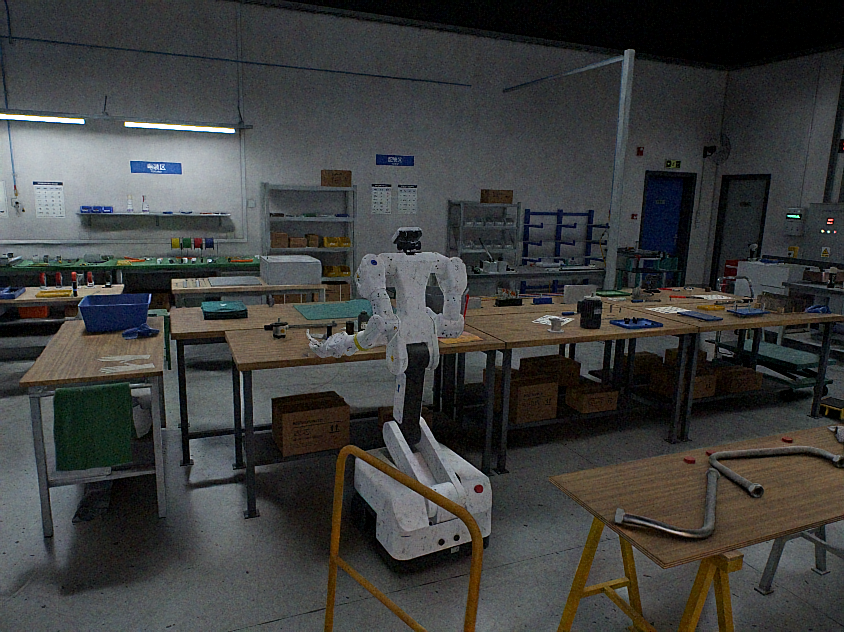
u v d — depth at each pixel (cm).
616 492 203.6
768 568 266.4
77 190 723.6
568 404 444.2
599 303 391.9
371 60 828.2
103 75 711.5
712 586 270.3
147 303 377.8
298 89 798.7
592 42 955.7
